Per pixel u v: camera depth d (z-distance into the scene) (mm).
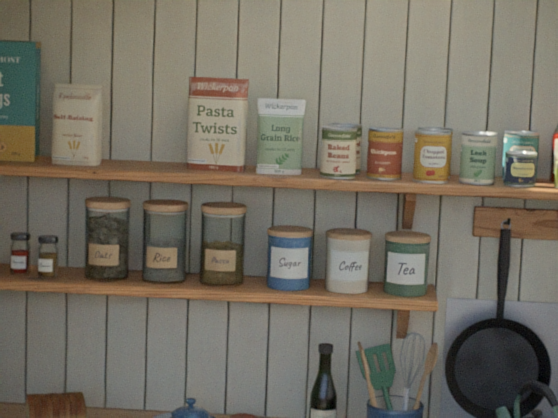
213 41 3068
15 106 2988
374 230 3107
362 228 3108
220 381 3180
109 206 2975
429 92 3054
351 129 2889
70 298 3174
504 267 3043
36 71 2986
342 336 3147
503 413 2908
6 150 3002
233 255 2981
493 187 2859
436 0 3024
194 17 3063
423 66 3047
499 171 3070
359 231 2989
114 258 2997
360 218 3105
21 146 3001
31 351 3199
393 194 3092
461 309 3117
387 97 3062
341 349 3151
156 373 3187
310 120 3080
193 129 2960
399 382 3154
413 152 3076
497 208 3062
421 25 3034
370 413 2972
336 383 3164
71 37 3101
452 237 3098
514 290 3106
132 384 3195
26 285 2970
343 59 3056
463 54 3037
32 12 3084
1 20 3091
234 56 3070
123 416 3191
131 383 3195
